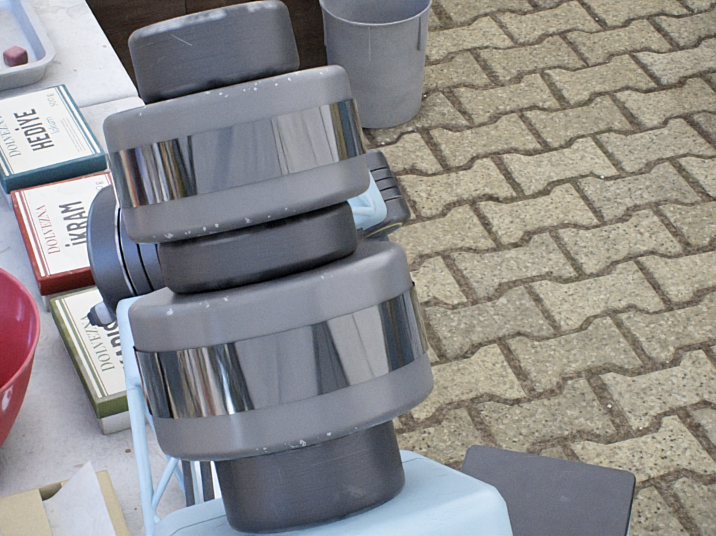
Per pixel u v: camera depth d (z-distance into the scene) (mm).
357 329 634
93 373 1722
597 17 3912
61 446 1711
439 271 3132
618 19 3894
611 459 2724
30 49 2352
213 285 646
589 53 3770
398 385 648
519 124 3537
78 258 1881
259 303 624
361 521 647
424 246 3196
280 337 624
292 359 625
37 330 1628
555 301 3055
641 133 3503
